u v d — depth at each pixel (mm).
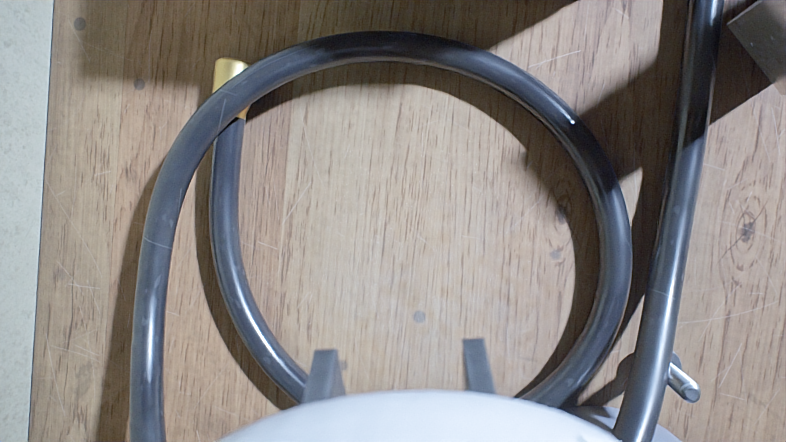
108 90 326
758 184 281
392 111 304
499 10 295
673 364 280
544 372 299
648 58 286
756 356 285
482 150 299
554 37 291
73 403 338
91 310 334
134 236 328
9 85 308
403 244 307
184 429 329
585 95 290
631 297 292
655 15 284
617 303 276
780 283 282
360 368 313
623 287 276
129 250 329
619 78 288
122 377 333
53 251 336
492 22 295
